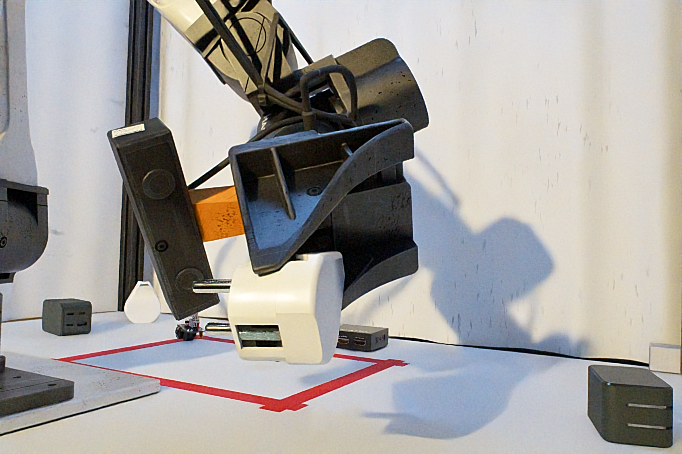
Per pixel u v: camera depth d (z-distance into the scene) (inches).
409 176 31.49
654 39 25.56
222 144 37.93
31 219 17.14
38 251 17.64
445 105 29.79
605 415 14.58
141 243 39.48
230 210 13.41
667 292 24.75
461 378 21.35
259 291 9.84
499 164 29.06
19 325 31.51
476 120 29.44
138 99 39.15
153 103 41.46
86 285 37.73
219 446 13.46
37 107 34.96
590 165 26.76
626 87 26.48
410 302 31.06
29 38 34.41
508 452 13.59
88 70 37.82
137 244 39.49
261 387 19.18
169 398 17.51
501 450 13.71
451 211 29.38
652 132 25.45
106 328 31.27
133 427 14.67
